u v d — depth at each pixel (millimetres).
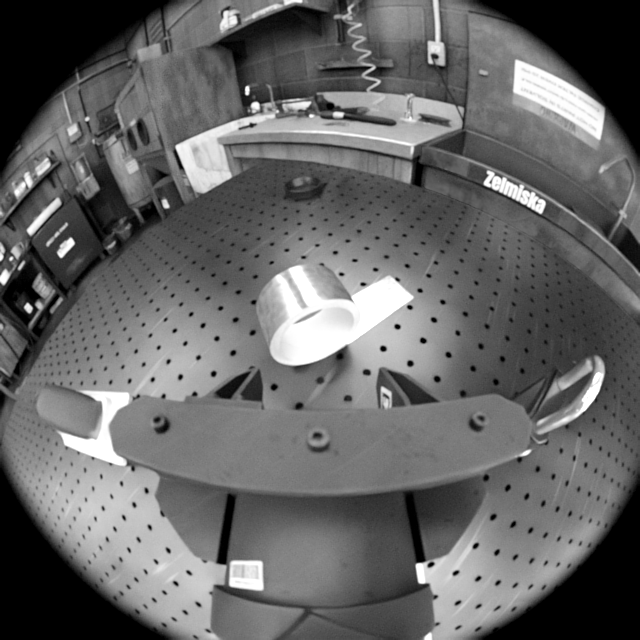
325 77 762
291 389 180
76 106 771
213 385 185
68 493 101
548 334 181
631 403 99
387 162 452
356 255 261
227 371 192
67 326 249
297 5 304
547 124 345
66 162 1184
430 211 312
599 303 193
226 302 237
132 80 493
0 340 787
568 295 207
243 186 413
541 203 276
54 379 190
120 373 195
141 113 703
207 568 93
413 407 54
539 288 217
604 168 200
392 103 709
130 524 104
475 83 417
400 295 224
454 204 326
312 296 143
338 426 50
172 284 264
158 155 982
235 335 212
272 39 623
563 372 155
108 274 308
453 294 221
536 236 335
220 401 59
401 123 539
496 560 77
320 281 152
